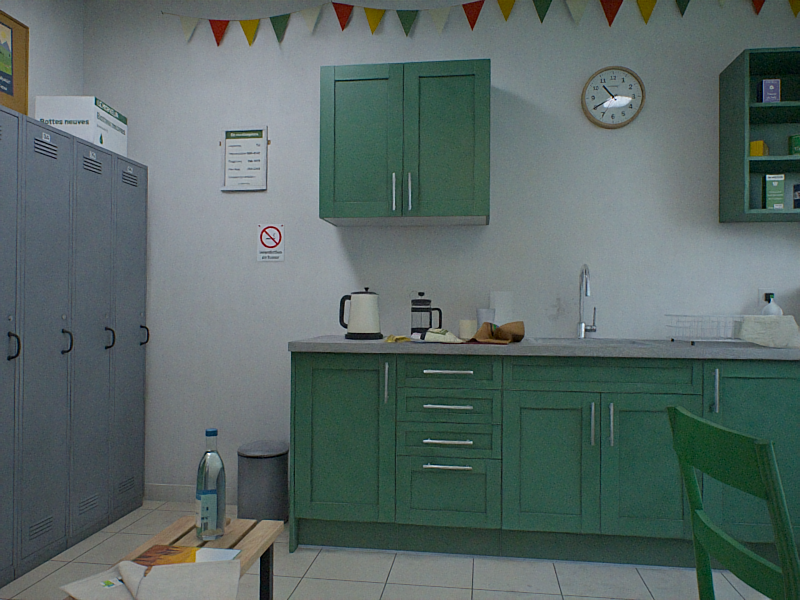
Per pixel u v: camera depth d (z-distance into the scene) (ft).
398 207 9.383
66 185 8.657
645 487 8.106
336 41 10.658
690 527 8.002
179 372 10.978
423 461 8.472
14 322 7.711
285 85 10.772
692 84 9.872
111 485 9.746
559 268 10.119
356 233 10.577
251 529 5.670
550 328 10.129
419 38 10.466
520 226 10.210
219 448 10.865
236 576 4.557
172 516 10.172
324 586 7.676
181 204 11.006
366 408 8.611
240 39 10.890
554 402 8.247
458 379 8.424
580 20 10.115
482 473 8.365
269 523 5.708
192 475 10.926
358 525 8.799
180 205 11.008
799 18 9.669
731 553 3.554
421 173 9.368
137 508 10.543
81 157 8.976
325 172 9.541
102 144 9.736
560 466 8.253
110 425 9.712
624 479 8.142
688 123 9.874
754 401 7.938
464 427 8.403
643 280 9.942
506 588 7.655
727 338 8.978
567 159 10.120
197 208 10.965
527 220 10.196
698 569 4.165
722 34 9.819
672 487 8.061
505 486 8.321
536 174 10.184
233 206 10.876
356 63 10.607
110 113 9.990
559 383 8.241
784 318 8.189
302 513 8.691
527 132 10.210
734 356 7.828
